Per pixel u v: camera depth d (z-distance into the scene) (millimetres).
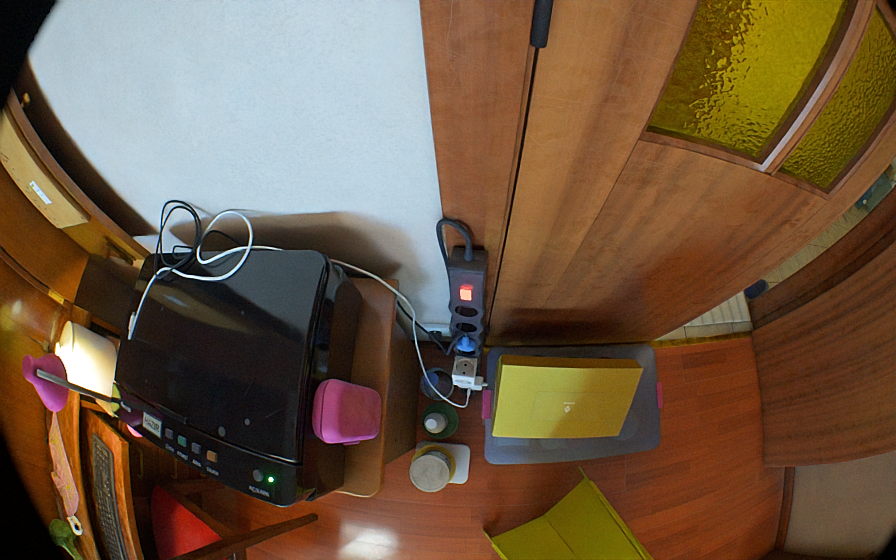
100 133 157
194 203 336
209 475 211
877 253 356
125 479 236
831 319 575
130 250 332
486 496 845
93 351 267
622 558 338
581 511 611
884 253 308
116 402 221
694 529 703
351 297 419
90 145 162
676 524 731
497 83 207
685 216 364
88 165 189
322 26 161
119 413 214
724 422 903
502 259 498
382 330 455
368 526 776
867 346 367
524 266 518
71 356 195
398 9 158
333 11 151
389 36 178
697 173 287
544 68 205
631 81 203
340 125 254
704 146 256
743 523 656
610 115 239
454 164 289
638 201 347
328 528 756
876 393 270
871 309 369
